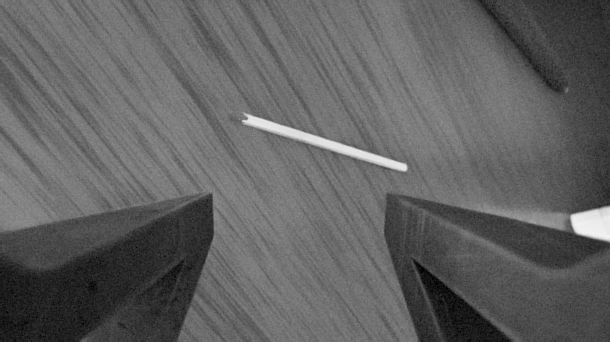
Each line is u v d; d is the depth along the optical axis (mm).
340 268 185
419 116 234
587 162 385
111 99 134
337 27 201
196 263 90
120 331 72
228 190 155
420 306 81
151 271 69
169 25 149
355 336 186
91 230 62
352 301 187
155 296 77
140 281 65
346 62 203
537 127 328
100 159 130
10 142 116
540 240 58
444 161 244
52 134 122
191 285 88
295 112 179
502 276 54
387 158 213
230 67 162
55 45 125
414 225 83
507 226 66
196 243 90
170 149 144
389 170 213
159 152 141
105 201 129
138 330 72
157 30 146
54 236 58
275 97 174
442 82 252
